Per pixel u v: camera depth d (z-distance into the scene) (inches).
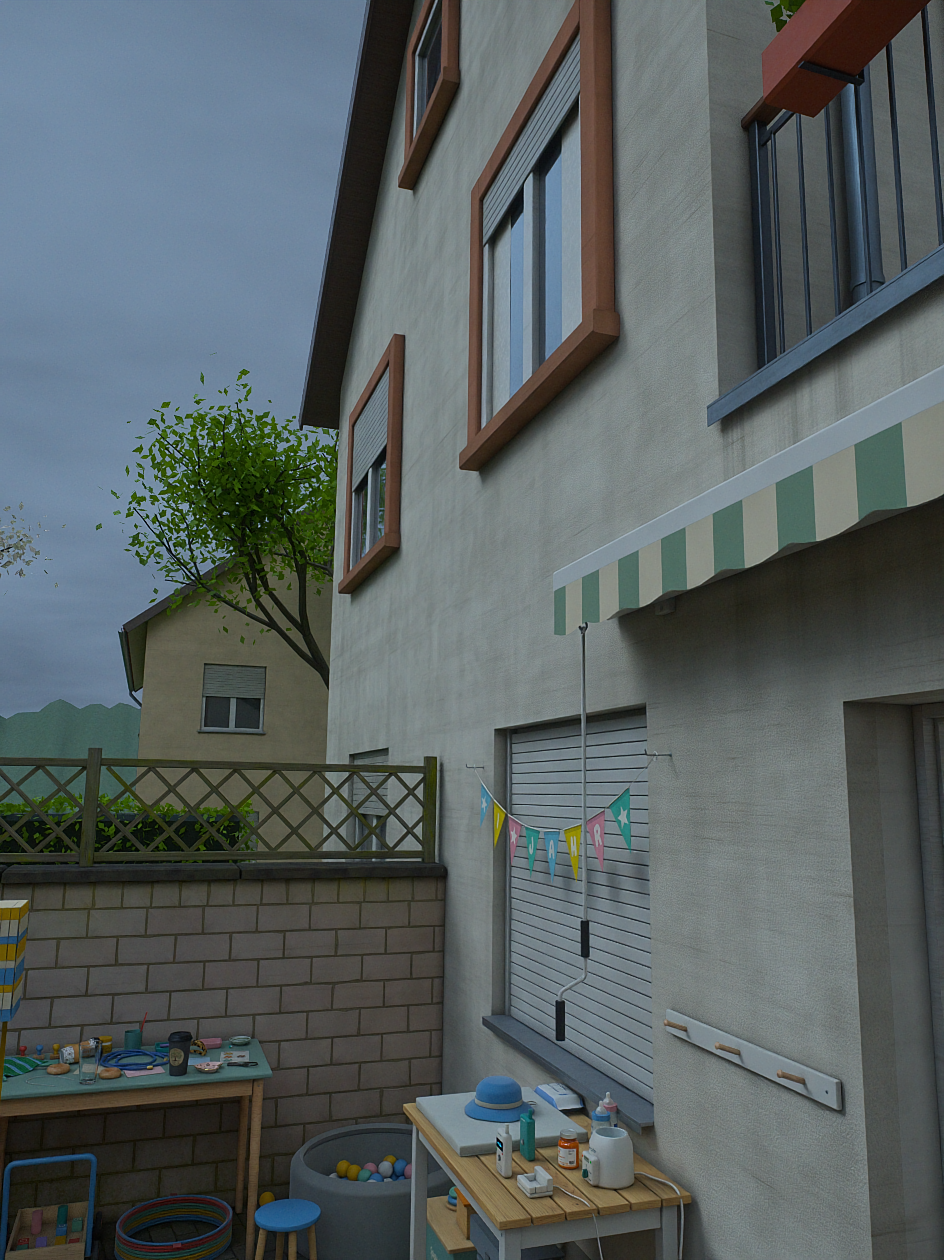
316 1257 141.60
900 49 124.96
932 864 82.80
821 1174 82.40
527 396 152.17
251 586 499.79
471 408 184.31
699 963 102.37
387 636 251.65
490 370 181.27
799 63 91.99
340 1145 171.71
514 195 171.03
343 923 181.61
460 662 189.84
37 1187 158.54
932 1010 81.66
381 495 268.02
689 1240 100.66
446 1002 183.75
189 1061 157.04
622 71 136.16
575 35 147.93
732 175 112.06
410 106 255.64
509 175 174.37
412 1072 181.50
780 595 93.30
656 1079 109.09
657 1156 107.78
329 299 326.84
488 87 198.13
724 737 100.77
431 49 246.79
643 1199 98.38
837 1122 80.98
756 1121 91.35
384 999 182.03
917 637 76.12
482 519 182.72
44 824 357.81
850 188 114.46
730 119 113.32
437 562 210.64
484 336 183.13
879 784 83.76
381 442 264.90
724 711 101.10
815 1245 82.51
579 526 139.70
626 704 122.12
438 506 212.94
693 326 112.56
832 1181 81.07
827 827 84.64
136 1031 164.64
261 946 176.07
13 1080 145.94
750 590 98.11
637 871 122.26
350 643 299.16
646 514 120.45
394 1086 180.09
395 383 252.94
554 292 153.88
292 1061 174.71
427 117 230.99
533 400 152.71
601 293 132.62
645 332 124.04
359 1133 173.92
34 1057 156.74
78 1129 161.73
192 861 370.48
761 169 111.10
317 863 187.85
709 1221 97.49
